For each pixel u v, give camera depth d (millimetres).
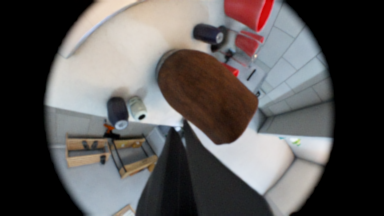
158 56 125
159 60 131
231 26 153
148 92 174
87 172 428
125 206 498
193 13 84
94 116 646
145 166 1256
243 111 76
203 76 89
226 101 82
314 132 92
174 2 55
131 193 742
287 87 235
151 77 150
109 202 389
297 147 318
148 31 76
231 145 638
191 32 120
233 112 78
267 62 258
